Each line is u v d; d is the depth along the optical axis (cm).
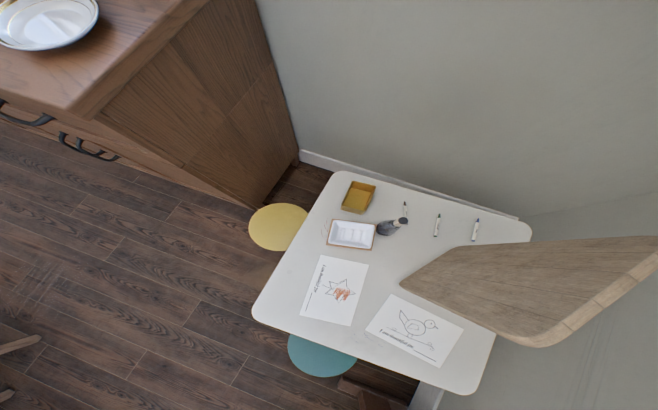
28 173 119.8
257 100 59.6
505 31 35.2
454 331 53.2
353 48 47.0
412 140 70.3
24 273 107.1
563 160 56.8
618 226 59.6
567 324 19.0
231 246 108.9
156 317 101.6
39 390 95.1
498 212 97.6
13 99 42.0
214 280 105.2
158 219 112.7
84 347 98.9
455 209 60.6
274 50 54.8
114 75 29.8
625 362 44.8
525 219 92.8
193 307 102.4
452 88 48.0
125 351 98.3
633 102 38.6
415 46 42.2
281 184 116.4
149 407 93.1
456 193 95.1
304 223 60.2
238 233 110.5
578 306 19.5
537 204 81.2
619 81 36.4
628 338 46.3
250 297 103.1
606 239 25.9
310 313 54.6
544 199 76.6
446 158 73.3
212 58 41.8
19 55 29.5
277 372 95.6
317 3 40.9
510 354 67.0
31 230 112.1
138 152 48.4
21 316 102.4
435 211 60.5
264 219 83.3
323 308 54.8
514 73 40.8
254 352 97.6
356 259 57.7
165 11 31.2
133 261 107.8
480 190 85.7
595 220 66.1
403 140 72.0
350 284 56.1
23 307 103.3
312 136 90.6
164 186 117.0
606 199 65.5
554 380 53.7
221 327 100.2
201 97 44.2
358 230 57.1
